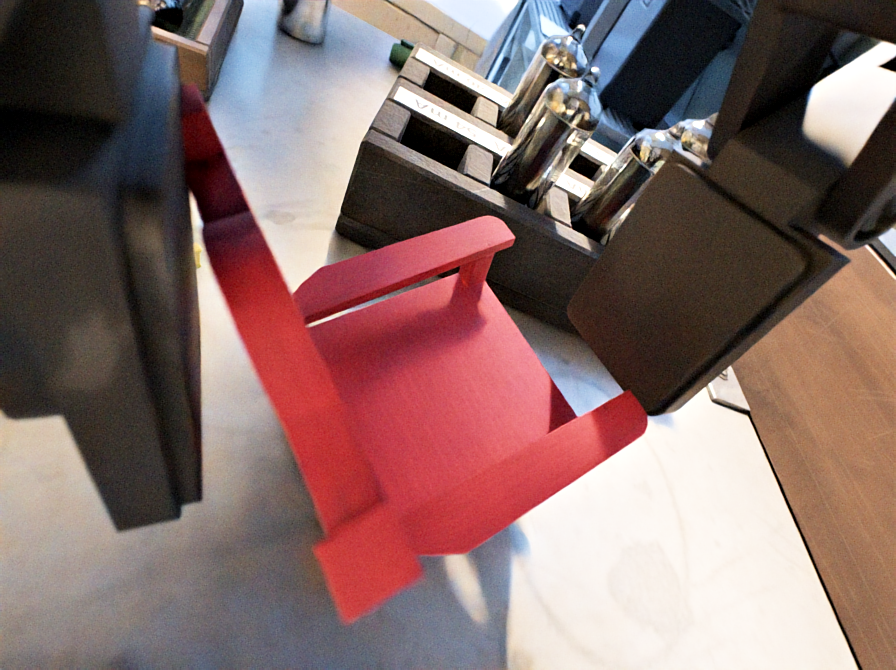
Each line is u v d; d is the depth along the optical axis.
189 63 0.164
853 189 0.056
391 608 0.101
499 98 0.209
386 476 0.080
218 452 0.105
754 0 0.842
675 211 0.074
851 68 0.064
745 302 0.064
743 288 0.065
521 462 0.071
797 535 0.180
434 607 0.106
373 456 0.081
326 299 0.080
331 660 0.091
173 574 0.088
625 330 0.084
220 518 0.097
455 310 0.101
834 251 0.059
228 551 0.094
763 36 0.059
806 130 0.063
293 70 0.223
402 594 0.104
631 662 0.119
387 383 0.089
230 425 0.110
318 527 0.105
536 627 0.113
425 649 0.100
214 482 0.101
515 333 0.101
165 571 0.088
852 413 0.177
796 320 0.210
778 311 0.063
